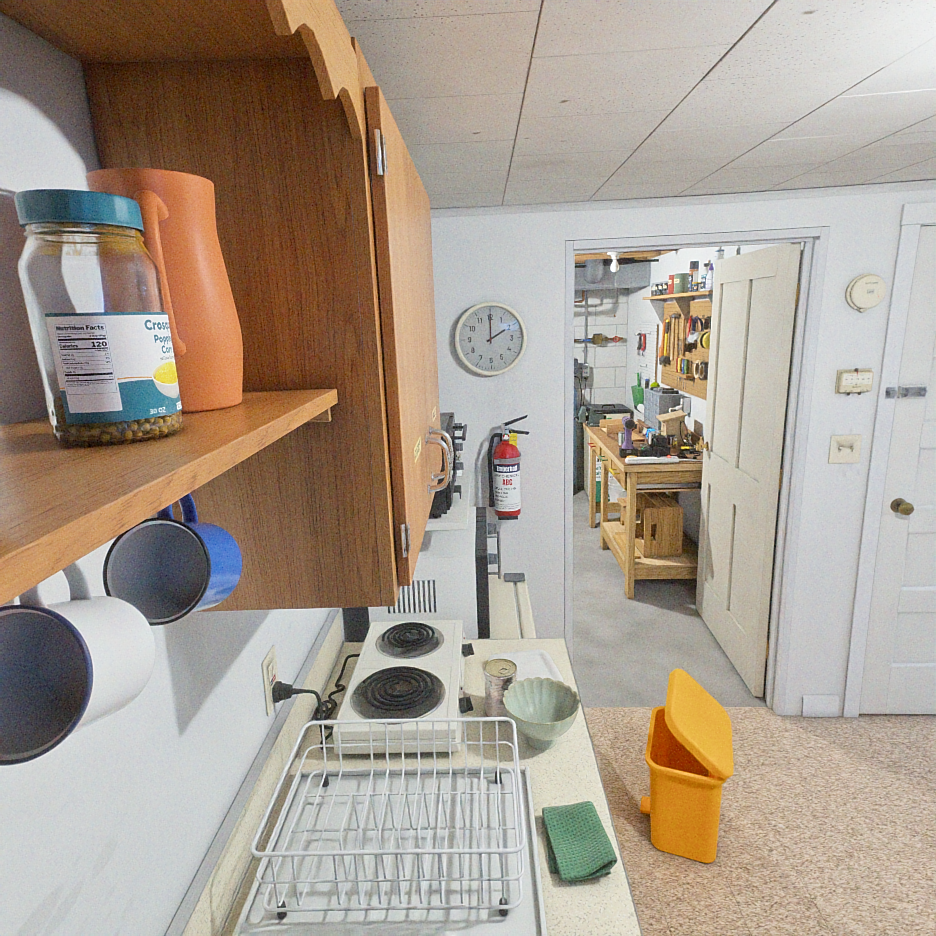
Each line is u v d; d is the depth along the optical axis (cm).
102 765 71.3
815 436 253.2
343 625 186.8
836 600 269.3
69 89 69.6
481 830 106.6
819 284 239.5
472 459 259.3
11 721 40.2
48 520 28.7
